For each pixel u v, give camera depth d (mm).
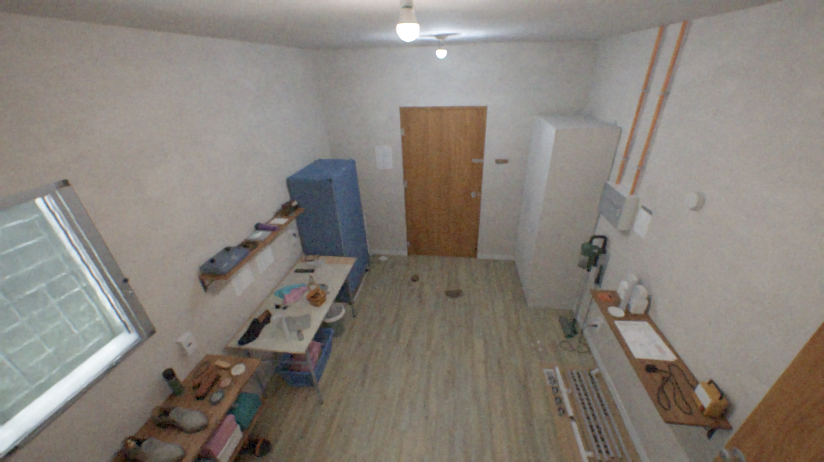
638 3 1250
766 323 1309
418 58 3313
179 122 1797
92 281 1499
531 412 2430
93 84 1372
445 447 2221
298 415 2454
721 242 1545
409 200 4109
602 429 2279
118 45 1466
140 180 1587
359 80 3486
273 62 2671
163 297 1733
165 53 1699
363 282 3971
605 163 2662
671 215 1912
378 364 2860
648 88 2190
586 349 2954
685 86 1828
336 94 3586
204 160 1982
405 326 3275
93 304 1545
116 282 1492
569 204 2872
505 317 3357
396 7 1198
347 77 3486
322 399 2569
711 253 1603
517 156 3673
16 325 3500
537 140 3184
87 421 1390
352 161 3406
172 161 1761
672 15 1598
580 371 2714
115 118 1463
